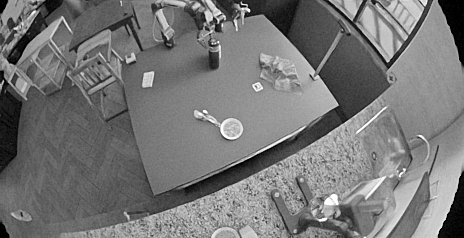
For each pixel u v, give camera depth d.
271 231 0.693
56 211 1.362
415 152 0.828
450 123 0.403
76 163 1.664
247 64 1.245
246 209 0.739
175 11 2.723
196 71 1.217
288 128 1.055
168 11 2.733
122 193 1.574
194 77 1.197
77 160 1.680
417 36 0.584
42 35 1.345
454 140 0.270
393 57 1.003
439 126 0.559
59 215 1.349
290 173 0.803
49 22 3.377
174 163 0.969
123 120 1.901
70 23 2.978
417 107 0.816
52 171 1.582
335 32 1.490
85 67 1.129
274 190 0.756
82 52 1.363
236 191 0.773
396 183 0.727
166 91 1.153
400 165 0.775
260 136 1.035
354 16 1.249
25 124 1.840
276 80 1.169
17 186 1.328
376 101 0.976
